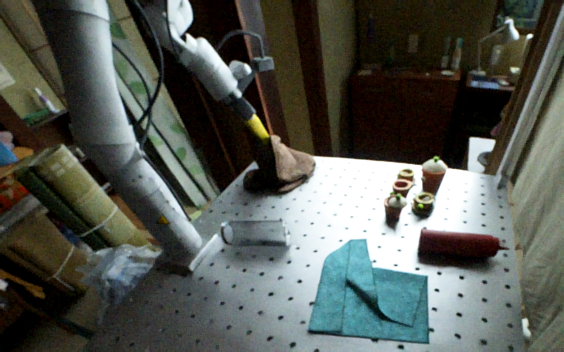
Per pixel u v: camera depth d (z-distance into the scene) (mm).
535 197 522
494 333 460
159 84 393
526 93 633
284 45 1458
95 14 272
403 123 2095
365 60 2072
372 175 792
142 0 389
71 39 272
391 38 1885
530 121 587
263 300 540
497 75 1827
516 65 1766
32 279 1671
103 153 374
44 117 1853
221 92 549
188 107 914
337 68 1771
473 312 488
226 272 595
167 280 596
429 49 1871
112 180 447
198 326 514
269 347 477
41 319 1651
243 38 697
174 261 607
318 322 494
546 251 435
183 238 577
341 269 556
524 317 1393
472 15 1613
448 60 1892
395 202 608
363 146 2363
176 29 427
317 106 1727
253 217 710
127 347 497
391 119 2084
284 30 1388
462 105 1915
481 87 1644
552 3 478
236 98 580
